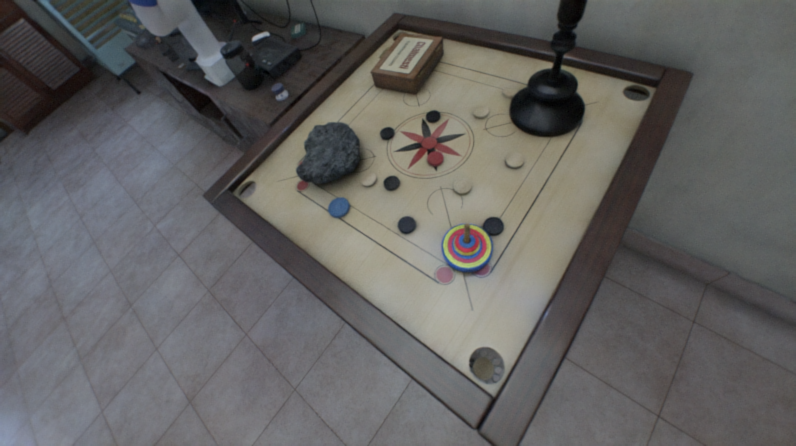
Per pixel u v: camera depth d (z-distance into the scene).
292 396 1.017
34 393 1.246
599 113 0.533
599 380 0.850
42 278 1.597
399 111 0.650
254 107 0.940
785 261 0.685
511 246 0.453
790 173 0.549
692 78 0.546
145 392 1.138
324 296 0.460
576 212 0.455
